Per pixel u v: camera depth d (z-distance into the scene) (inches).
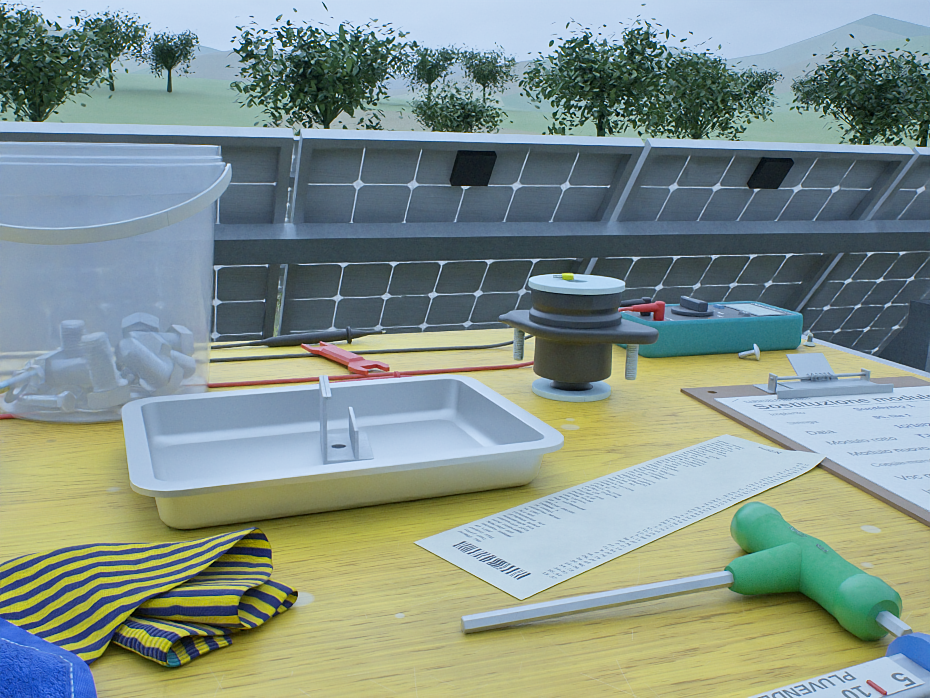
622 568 16.79
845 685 11.69
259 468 21.13
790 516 19.35
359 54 1641.74
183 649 13.58
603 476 21.41
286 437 23.39
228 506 17.91
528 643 14.18
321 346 33.07
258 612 14.53
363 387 24.62
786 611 15.33
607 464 22.30
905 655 12.31
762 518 17.02
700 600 15.65
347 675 13.21
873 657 13.96
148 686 12.80
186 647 13.62
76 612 14.00
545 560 17.00
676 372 31.65
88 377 25.26
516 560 16.97
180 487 17.06
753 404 27.33
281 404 23.80
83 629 13.77
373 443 23.09
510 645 14.11
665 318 34.41
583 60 1762.29
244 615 14.44
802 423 25.52
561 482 21.03
